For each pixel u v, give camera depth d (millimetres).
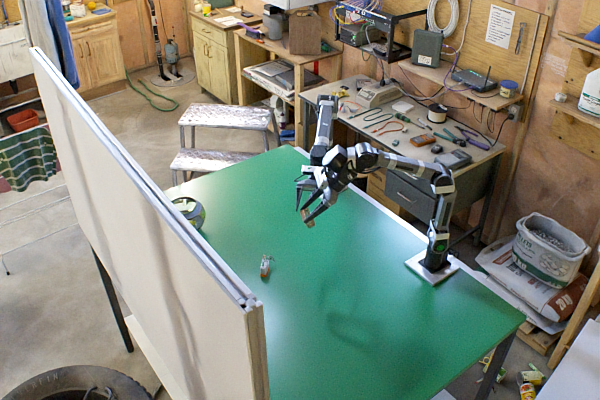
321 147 1920
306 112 3500
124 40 5446
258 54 4616
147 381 2561
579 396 1543
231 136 4501
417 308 1808
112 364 2640
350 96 3398
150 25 5531
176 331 1247
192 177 4011
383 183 3458
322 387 1560
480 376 2559
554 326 2622
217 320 899
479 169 2903
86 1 4969
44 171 2965
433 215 2834
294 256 2030
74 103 1342
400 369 1607
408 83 3421
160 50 5769
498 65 2759
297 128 3970
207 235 2132
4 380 2531
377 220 2199
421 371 1598
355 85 3535
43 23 2570
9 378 2543
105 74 5028
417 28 3132
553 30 2441
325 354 1660
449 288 1881
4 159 2830
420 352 1657
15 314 2898
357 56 3719
